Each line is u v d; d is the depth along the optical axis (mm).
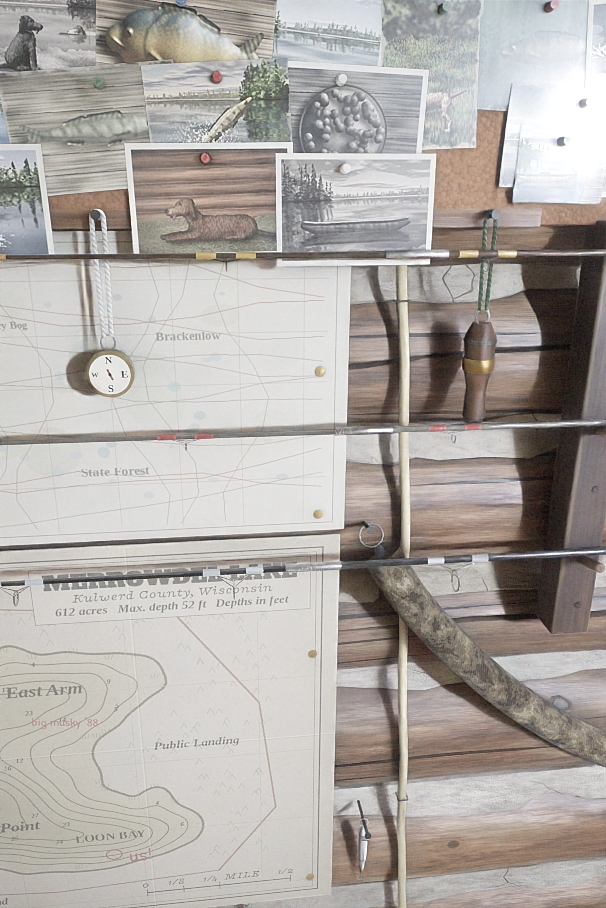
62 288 702
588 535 811
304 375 759
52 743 871
